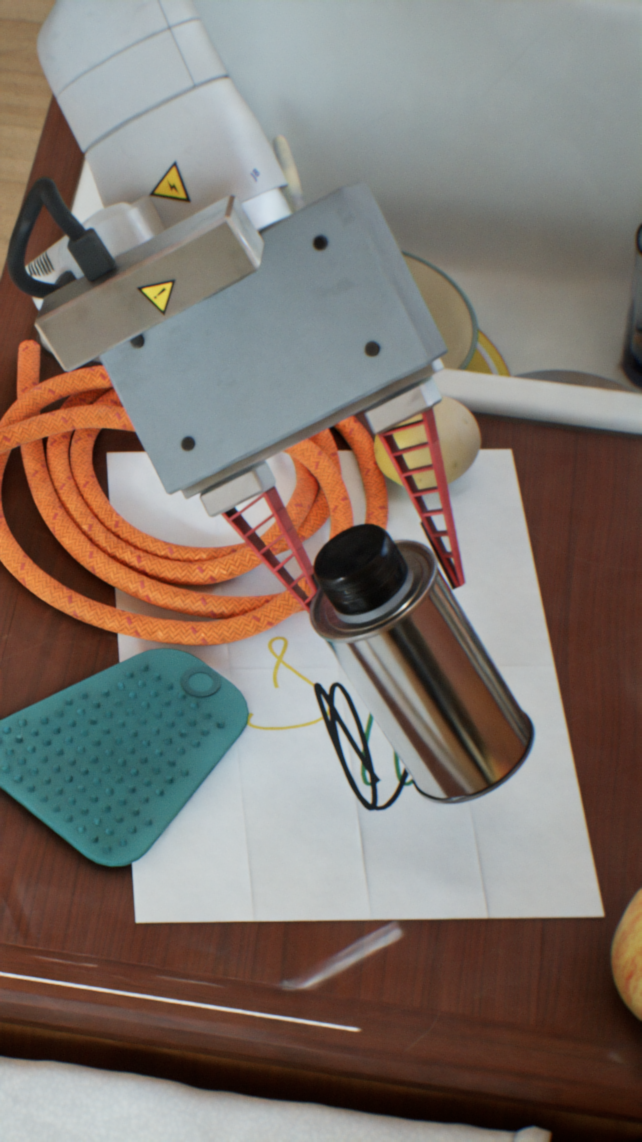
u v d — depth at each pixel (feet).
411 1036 3.950
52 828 4.165
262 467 3.979
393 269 3.830
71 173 5.210
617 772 4.276
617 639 4.457
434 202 5.915
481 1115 4.083
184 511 4.627
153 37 3.803
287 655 4.420
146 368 3.930
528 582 4.533
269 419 3.886
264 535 4.499
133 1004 3.987
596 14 5.554
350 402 3.846
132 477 4.678
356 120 5.812
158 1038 4.015
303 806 4.218
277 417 3.882
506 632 4.460
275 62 5.752
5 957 4.029
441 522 4.620
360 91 5.764
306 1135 3.961
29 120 10.189
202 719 4.299
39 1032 4.128
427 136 5.809
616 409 4.762
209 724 4.292
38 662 4.405
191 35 3.834
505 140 5.783
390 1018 3.970
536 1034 3.956
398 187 5.906
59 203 3.533
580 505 4.655
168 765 4.238
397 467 3.887
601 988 4.010
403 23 5.640
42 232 5.096
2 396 4.807
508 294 5.944
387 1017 3.971
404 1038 3.949
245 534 3.981
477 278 5.960
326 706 4.351
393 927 4.075
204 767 4.236
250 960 4.032
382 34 5.665
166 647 4.427
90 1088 4.010
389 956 4.041
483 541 4.592
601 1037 3.954
